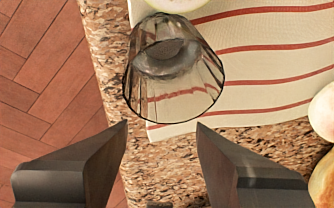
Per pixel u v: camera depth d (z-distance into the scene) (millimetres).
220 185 155
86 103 1489
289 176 129
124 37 341
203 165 185
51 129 1551
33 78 1373
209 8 335
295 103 433
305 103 436
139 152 448
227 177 144
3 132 1521
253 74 394
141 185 491
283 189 131
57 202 135
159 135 431
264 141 471
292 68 397
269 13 348
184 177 494
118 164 186
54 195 133
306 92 424
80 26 1266
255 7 342
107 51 348
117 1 317
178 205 535
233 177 136
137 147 442
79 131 1584
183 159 470
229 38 360
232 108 423
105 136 167
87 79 1413
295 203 125
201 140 187
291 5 346
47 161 131
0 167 1651
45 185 130
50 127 1543
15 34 1248
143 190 499
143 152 449
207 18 341
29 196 133
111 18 327
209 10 336
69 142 1617
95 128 1587
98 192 154
